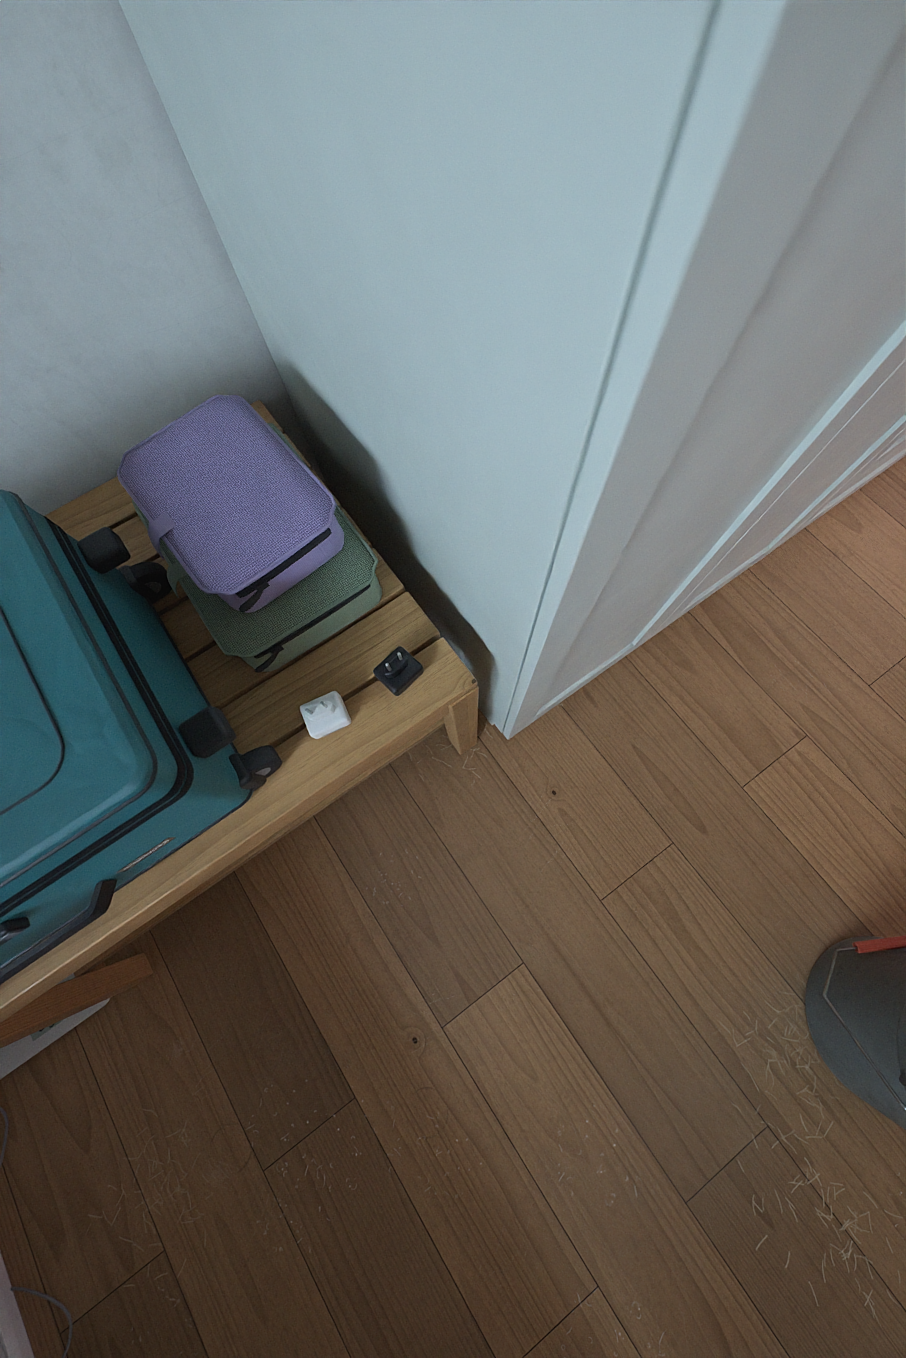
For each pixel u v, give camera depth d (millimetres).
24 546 462
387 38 205
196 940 986
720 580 1039
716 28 120
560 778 1058
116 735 405
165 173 544
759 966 942
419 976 955
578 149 165
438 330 306
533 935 970
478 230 226
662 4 125
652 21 129
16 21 419
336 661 652
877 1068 692
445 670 644
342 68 239
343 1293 821
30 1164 886
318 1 226
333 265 378
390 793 1060
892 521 1216
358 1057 919
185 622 676
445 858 1017
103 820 397
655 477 298
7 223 505
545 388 252
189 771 456
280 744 622
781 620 1149
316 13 232
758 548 991
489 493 383
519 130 179
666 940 960
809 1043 903
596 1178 855
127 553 563
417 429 430
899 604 1151
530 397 267
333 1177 867
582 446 255
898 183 211
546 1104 889
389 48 207
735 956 948
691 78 131
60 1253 848
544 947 963
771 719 1081
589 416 237
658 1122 876
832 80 134
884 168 196
